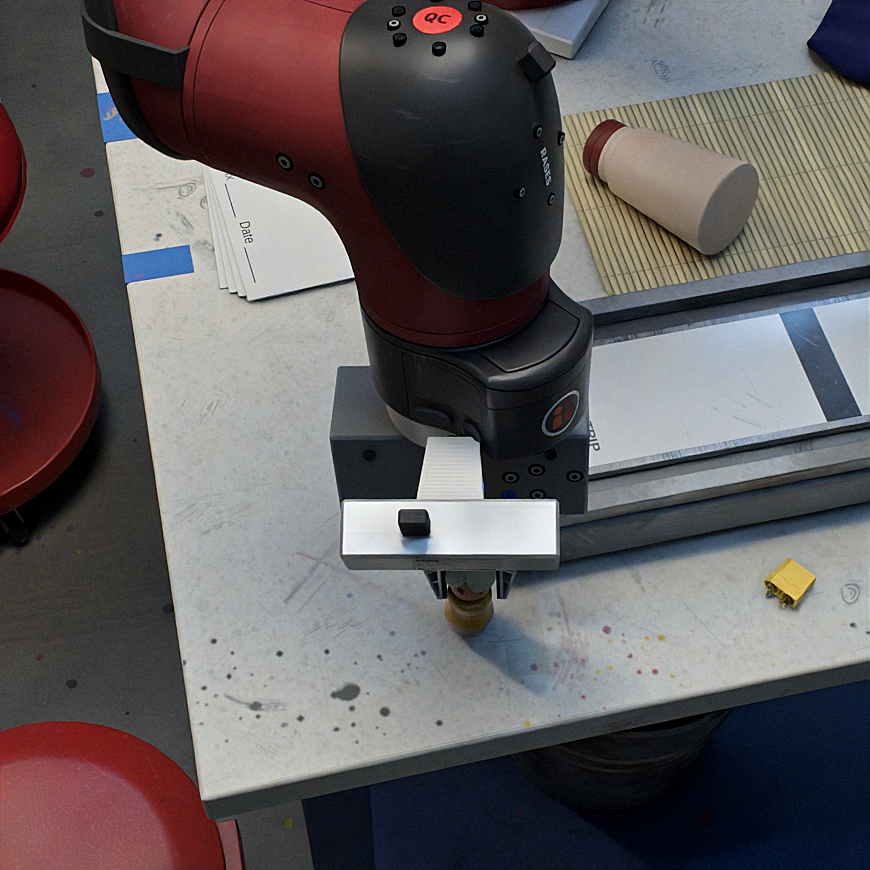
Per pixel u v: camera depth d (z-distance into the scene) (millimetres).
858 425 864
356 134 563
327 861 1080
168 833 1284
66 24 2392
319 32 578
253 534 871
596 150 994
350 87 561
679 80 1081
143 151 1037
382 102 555
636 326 907
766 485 842
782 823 1483
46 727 1352
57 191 2198
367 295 630
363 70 560
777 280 913
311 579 855
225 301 965
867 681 1568
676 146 965
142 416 1982
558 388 631
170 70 596
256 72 584
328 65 571
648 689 820
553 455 698
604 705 815
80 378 1906
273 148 591
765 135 1047
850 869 1460
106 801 1297
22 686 1769
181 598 847
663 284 973
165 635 1807
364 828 1043
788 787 1503
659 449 851
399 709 812
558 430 652
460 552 616
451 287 597
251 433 909
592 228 999
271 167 600
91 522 1892
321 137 576
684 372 881
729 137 1046
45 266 2120
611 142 989
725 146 1041
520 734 808
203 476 892
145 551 1870
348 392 717
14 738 1342
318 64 573
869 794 1501
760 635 839
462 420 653
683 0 1128
